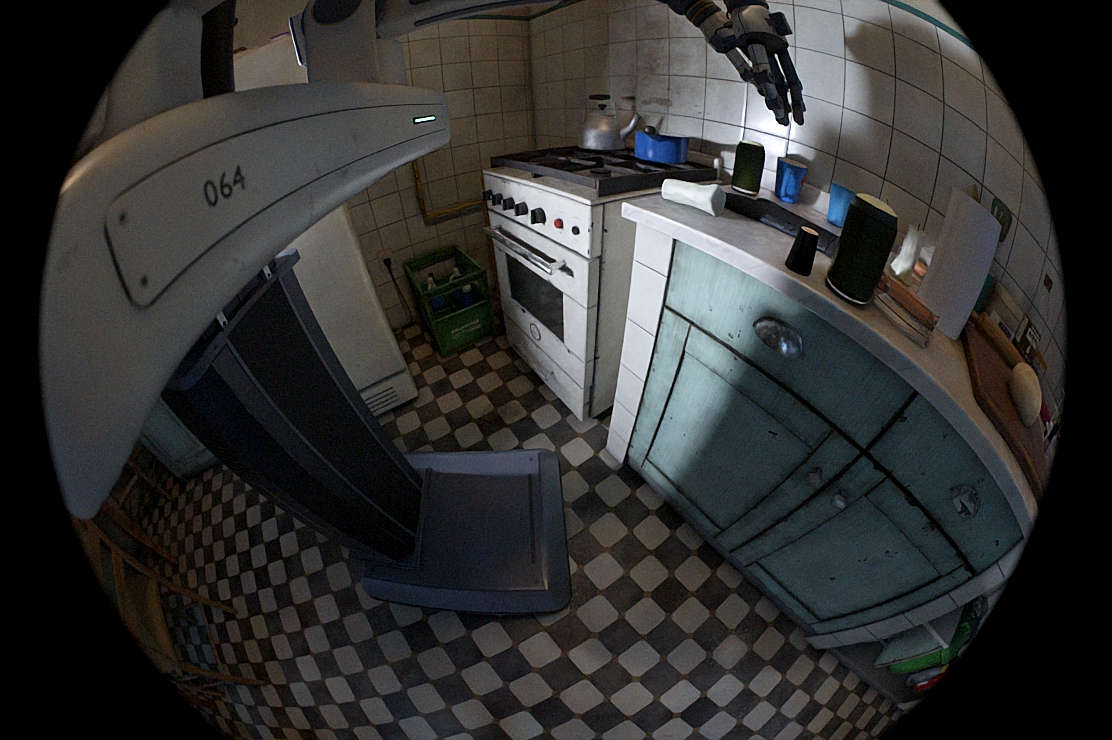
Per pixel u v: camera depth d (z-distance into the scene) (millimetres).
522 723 416
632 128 913
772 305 420
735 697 390
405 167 1282
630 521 918
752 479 583
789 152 630
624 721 406
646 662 557
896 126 310
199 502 759
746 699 370
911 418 242
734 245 403
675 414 744
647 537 870
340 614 618
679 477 827
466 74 1153
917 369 205
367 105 161
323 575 713
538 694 498
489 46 1107
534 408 1292
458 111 1257
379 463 557
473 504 737
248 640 382
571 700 480
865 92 333
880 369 283
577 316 871
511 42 1143
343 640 547
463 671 545
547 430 1209
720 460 658
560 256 816
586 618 687
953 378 174
